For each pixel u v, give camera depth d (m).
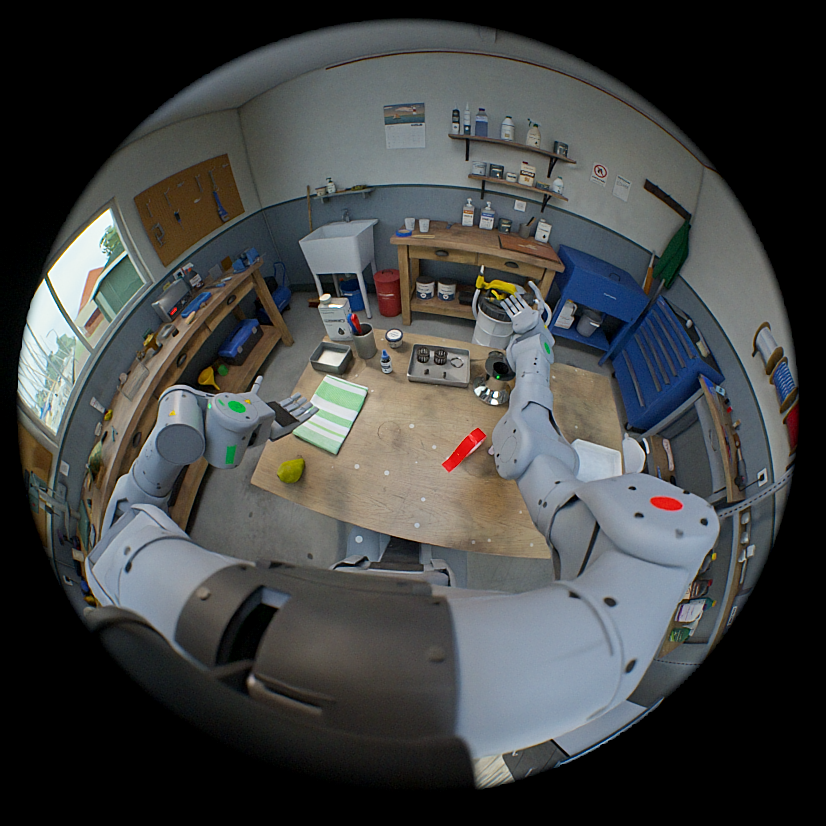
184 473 1.135
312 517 1.277
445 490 0.589
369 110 0.740
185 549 0.083
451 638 0.056
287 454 0.653
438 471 0.617
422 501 0.578
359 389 0.734
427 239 1.311
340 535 1.224
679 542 0.053
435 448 0.651
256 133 0.770
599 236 1.176
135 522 0.101
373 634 0.058
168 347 0.868
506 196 1.230
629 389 1.388
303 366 1.894
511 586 1.018
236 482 1.380
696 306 0.765
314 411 0.532
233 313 1.748
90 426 0.532
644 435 1.229
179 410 0.215
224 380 1.557
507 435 0.369
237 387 1.509
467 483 0.596
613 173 0.646
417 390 0.752
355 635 0.057
